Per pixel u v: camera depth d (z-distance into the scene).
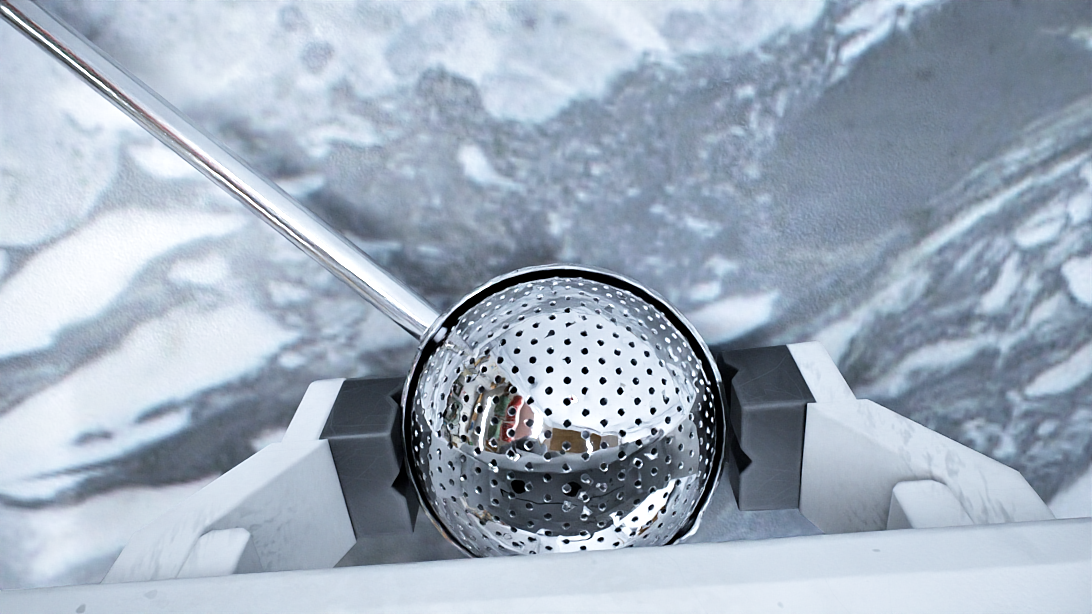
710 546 0.067
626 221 0.124
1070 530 0.065
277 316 0.124
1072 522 0.066
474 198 0.123
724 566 0.064
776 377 0.103
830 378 0.102
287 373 0.125
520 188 0.123
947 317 0.128
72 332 0.123
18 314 0.122
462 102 0.121
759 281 0.126
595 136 0.122
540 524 0.090
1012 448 0.131
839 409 0.096
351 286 0.104
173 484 0.127
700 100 0.122
